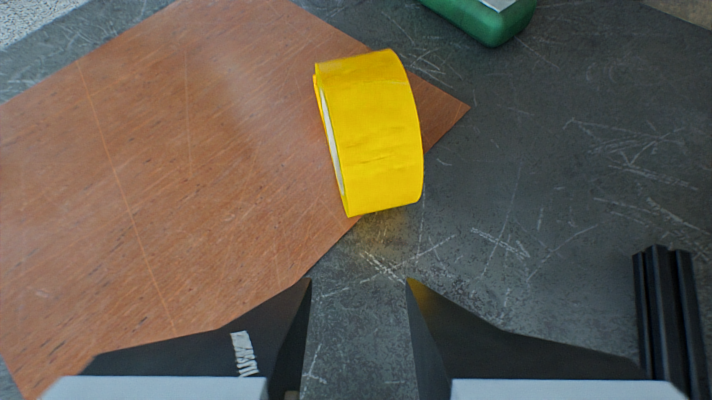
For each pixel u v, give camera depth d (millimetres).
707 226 231
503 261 227
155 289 228
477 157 263
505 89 292
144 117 295
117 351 75
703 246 225
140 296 227
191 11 356
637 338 203
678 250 204
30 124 298
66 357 212
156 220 251
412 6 345
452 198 249
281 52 323
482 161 261
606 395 61
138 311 222
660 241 228
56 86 317
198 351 75
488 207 244
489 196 248
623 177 250
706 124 267
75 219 254
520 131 272
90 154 280
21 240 249
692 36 309
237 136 281
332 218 245
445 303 101
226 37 336
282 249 236
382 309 217
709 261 220
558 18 327
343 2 353
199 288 227
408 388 197
